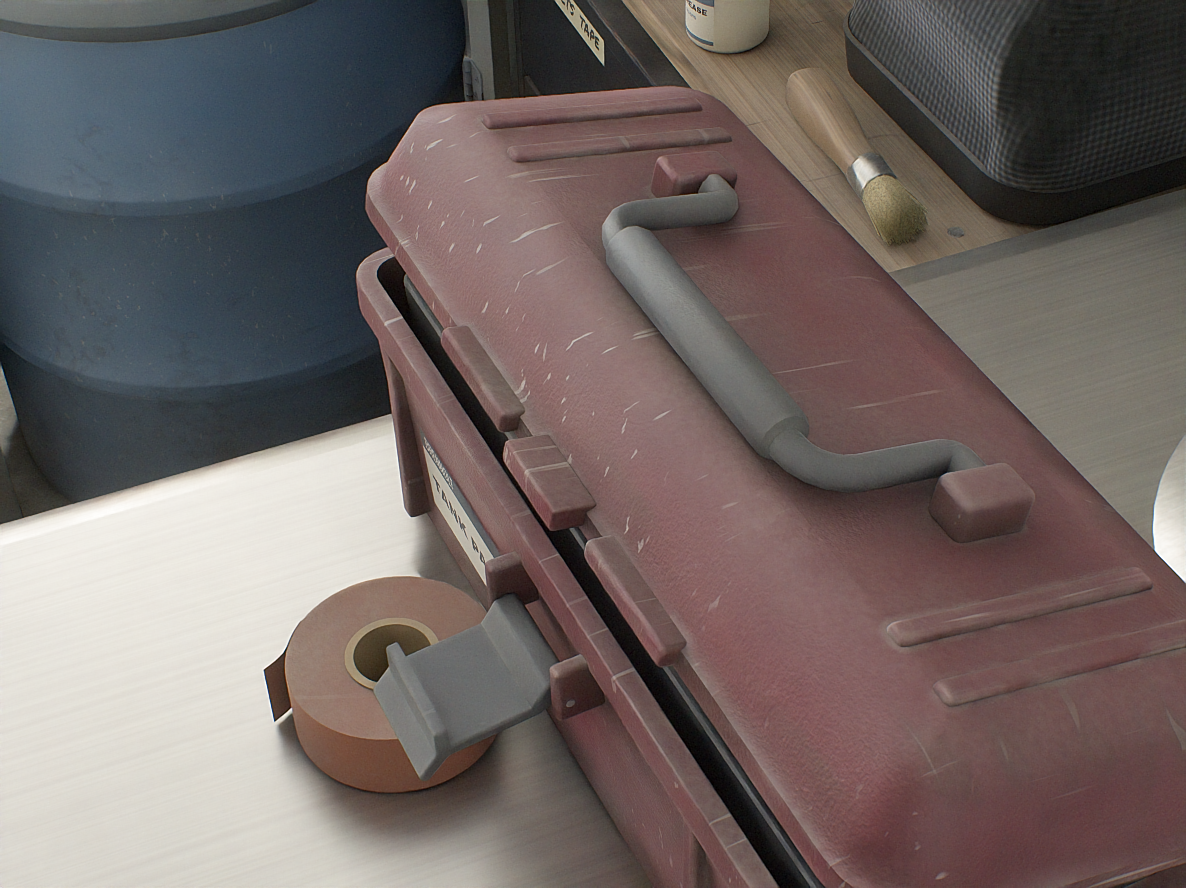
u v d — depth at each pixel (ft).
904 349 1.994
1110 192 3.413
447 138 2.192
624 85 4.565
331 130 5.449
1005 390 2.738
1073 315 2.848
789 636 1.674
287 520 2.594
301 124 5.378
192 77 5.163
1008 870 1.601
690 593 1.774
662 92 2.339
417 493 2.507
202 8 5.027
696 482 1.801
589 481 1.906
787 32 3.901
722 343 1.848
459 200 2.129
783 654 1.677
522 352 2.010
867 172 3.442
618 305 1.971
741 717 1.706
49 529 2.594
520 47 5.269
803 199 2.214
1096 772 1.613
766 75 3.796
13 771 2.313
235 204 5.428
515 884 2.185
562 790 2.274
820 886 1.755
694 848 1.874
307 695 2.258
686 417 1.854
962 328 2.834
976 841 1.573
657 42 3.973
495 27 6.604
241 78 5.207
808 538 1.738
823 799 1.622
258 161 5.387
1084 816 1.623
